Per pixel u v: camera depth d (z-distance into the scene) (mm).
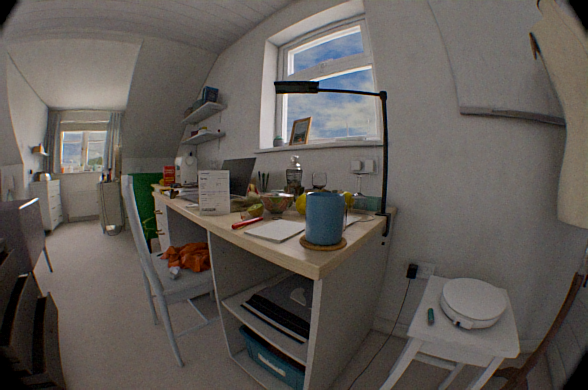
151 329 720
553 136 248
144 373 421
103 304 736
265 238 404
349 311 473
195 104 1794
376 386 487
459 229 623
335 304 381
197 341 741
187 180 1620
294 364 585
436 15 505
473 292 302
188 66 1756
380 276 747
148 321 774
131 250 1657
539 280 289
